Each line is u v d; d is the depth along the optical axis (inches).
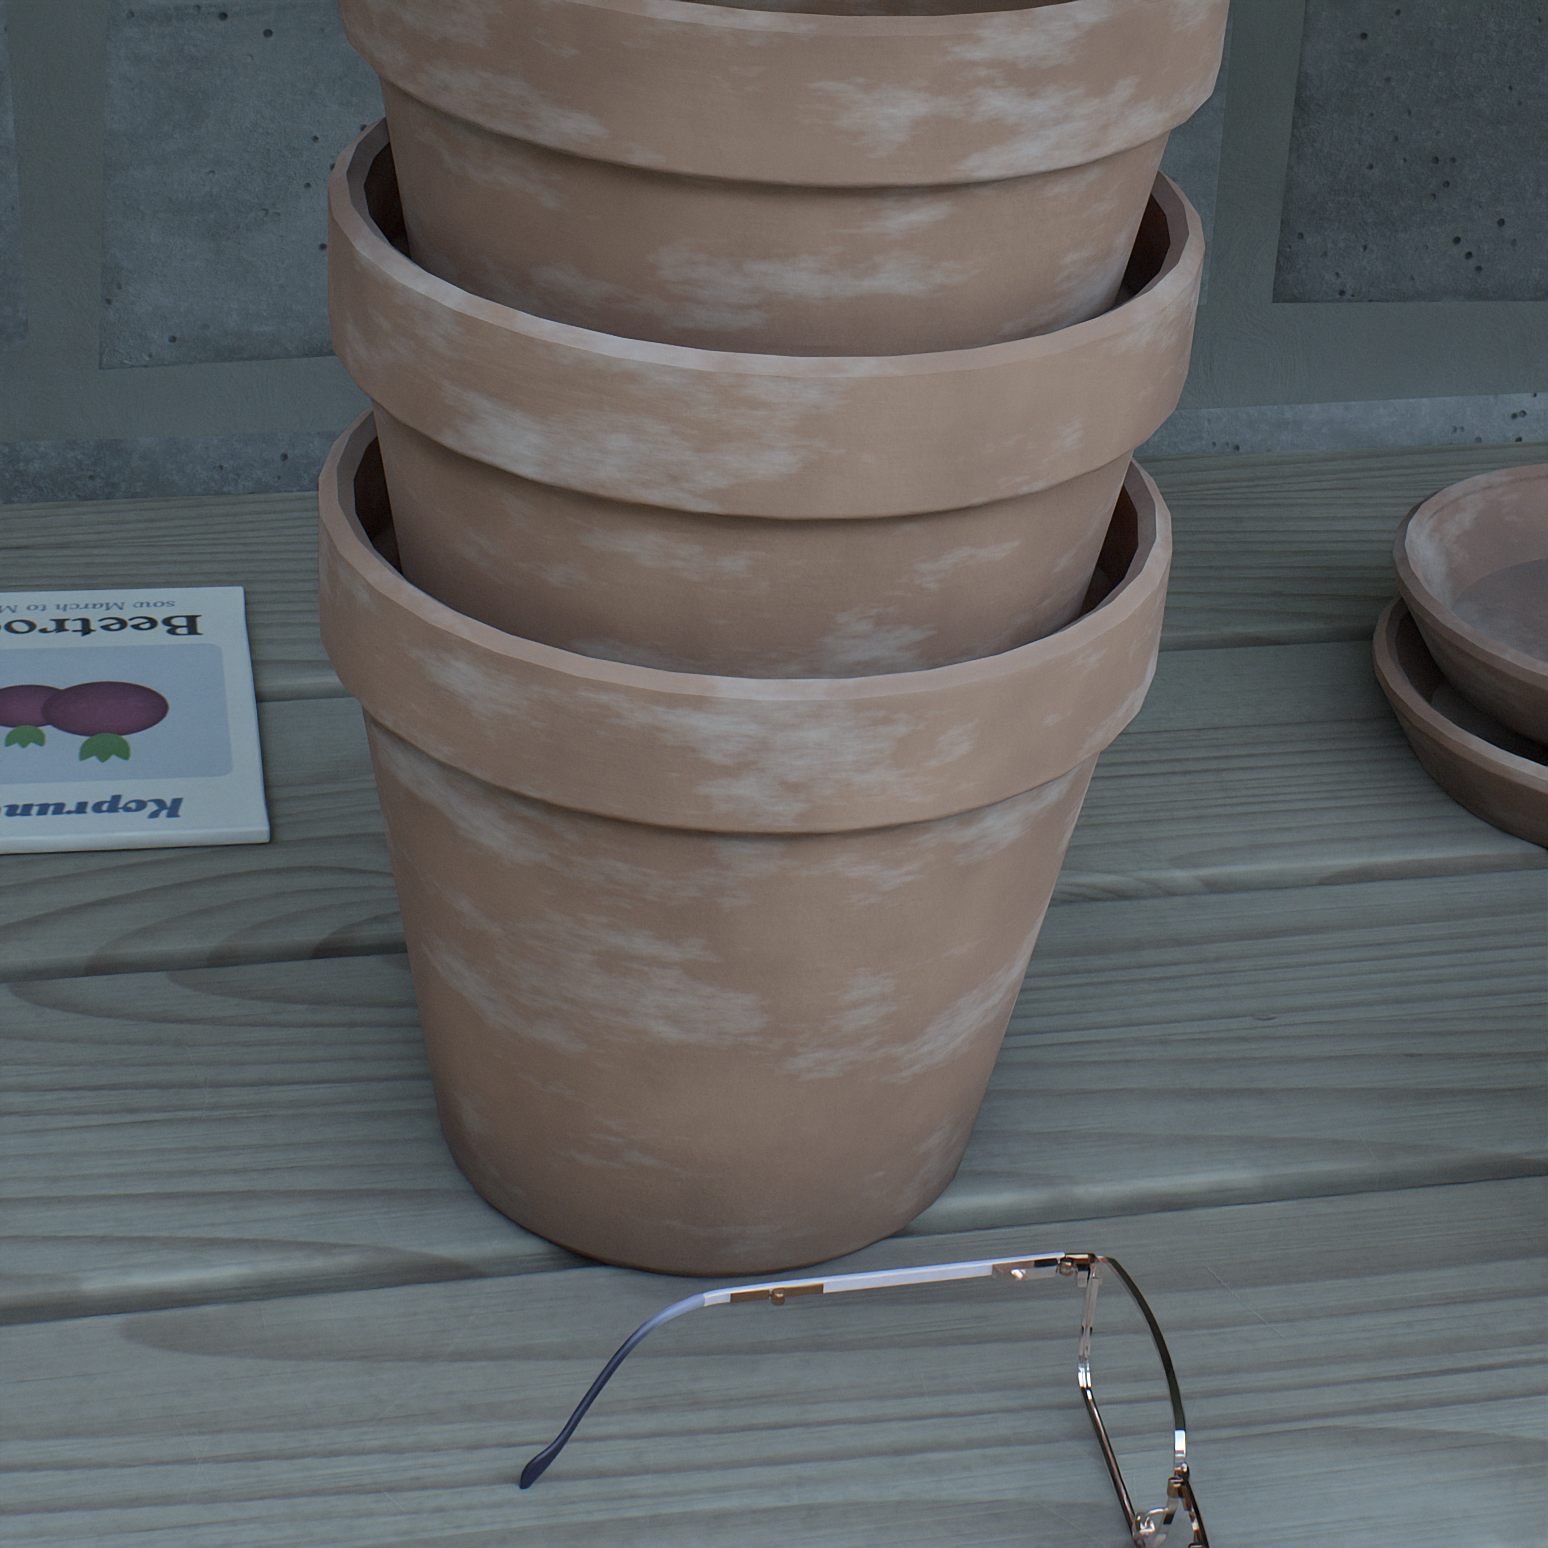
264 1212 28.63
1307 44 42.81
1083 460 26.15
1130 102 25.43
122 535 38.33
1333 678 37.71
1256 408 44.19
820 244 24.95
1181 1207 30.01
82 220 39.79
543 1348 27.47
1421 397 44.74
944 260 25.30
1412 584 35.52
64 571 37.54
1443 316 44.47
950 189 25.02
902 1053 27.73
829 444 25.09
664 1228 28.00
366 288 26.17
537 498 25.78
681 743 25.71
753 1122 27.52
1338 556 40.19
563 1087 27.60
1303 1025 32.07
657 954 26.74
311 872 32.94
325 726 35.22
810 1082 27.45
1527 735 34.93
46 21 39.01
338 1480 26.04
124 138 39.56
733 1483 26.34
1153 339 26.45
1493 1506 26.79
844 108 24.34
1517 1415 27.71
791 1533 25.94
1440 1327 28.55
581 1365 27.34
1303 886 34.15
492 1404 26.88
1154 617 27.78
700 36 24.17
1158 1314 28.41
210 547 38.26
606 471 25.21
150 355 40.38
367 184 27.50
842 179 24.51
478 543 26.33
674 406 24.97
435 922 27.78
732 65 24.21
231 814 33.36
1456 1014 32.42
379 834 33.60
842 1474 26.52
